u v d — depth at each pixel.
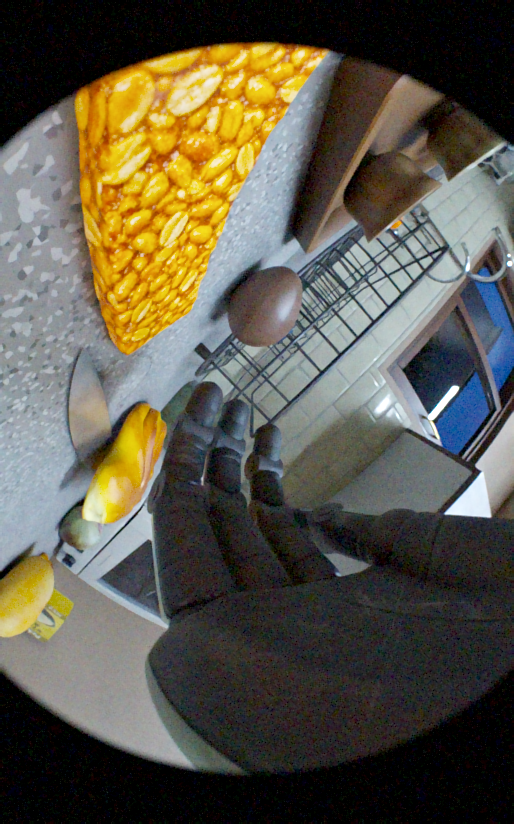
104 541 0.316
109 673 0.224
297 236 0.136
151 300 0.063
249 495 0.095
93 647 0.259
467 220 0.425
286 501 0.688
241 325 0.163
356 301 0.215
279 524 0.074
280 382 0.588
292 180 0.072
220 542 0.058
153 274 0.052
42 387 0.060
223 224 0.056
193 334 0.189
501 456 0.712
